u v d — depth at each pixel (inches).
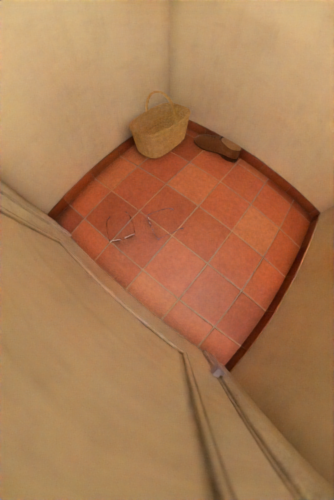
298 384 11.41
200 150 36.17
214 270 30.46
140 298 29.50
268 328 24.56
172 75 24.70
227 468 3.08
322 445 3.59
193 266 30.62
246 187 34.09
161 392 7.82
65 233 29.45
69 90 14.94
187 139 36.98
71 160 26.13
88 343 7.71
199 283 30.01
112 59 14.51
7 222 10.61
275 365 16.83
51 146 20.49
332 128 14.50
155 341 16.24
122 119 27.82
